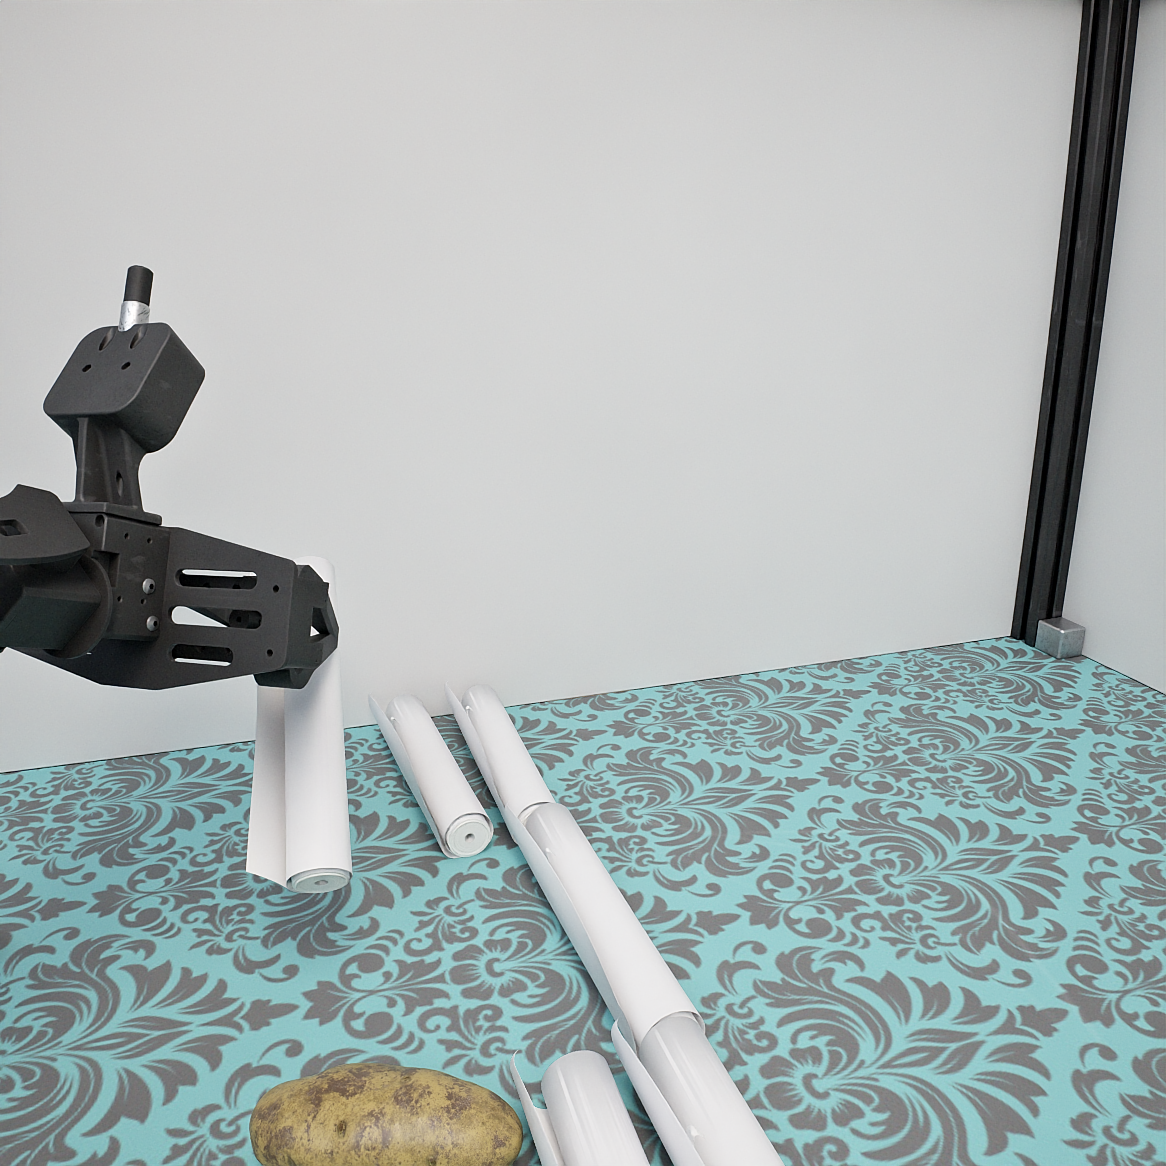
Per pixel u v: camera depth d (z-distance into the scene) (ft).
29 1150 1.129
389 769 2.071
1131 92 2.274
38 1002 1.379
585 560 2.316
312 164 1.886
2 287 1.786
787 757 2.103
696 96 2.068
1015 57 2.260
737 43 2.059
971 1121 1.167
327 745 1.437
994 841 1.770
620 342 2.182
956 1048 1.285
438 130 1.936
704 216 2.153
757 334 2.275
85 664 1.250
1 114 1.701
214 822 1.866
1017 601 2.741
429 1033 1.330
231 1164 1.119
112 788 1.993
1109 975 1.412
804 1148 1.138
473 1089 1.115
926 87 2.216
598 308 2.144
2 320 1.802
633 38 1.993
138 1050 1.293
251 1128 1.090
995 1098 1.200
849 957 1.472
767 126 2.133
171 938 1.526
